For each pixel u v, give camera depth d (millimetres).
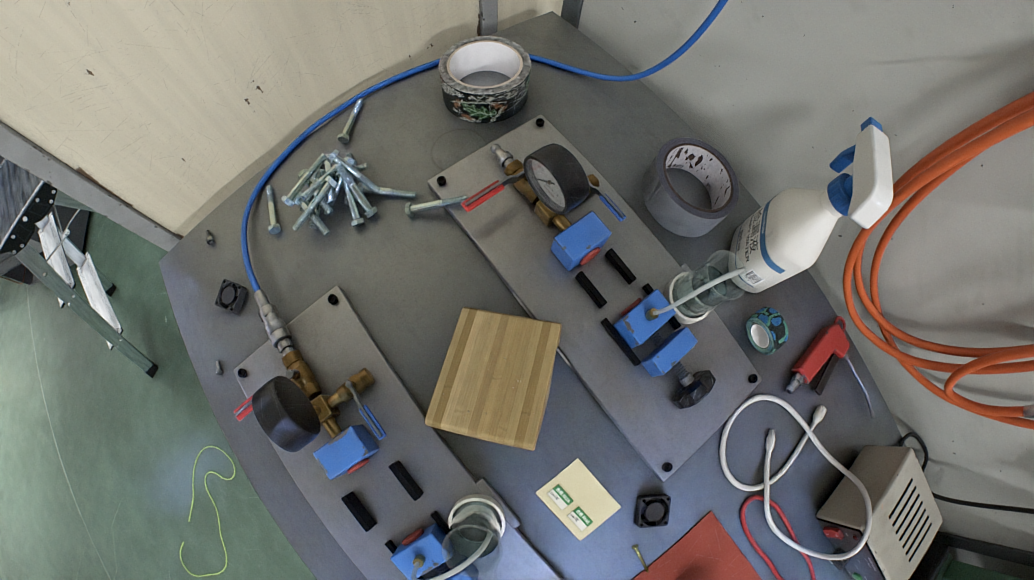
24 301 1132
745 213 453
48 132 209
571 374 398
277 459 361
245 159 471
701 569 345
